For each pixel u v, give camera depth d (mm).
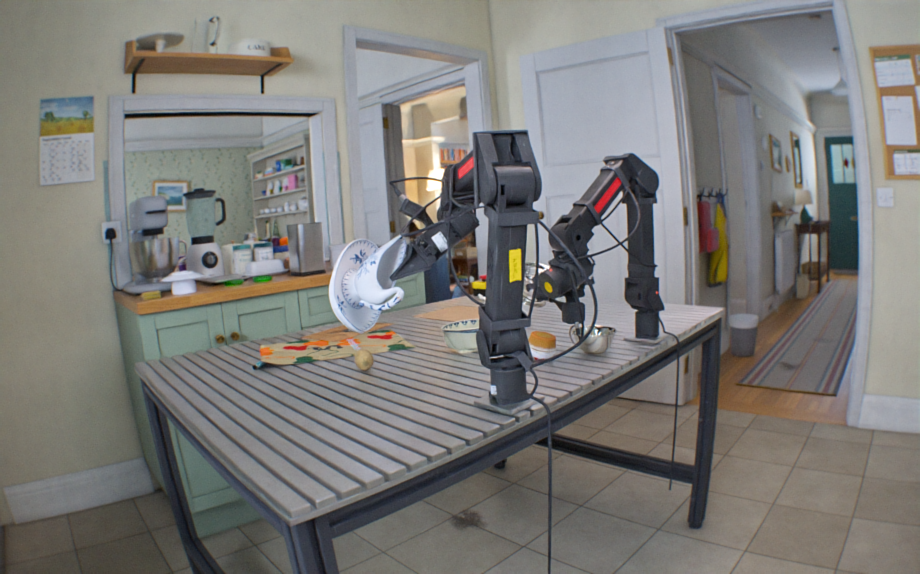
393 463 717
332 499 627
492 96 3474
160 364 1298
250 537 1747
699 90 3262
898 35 1662
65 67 1731
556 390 972
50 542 1494
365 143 4500
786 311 4632
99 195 1902
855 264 6647
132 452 2001
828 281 5909
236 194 5955
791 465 1867
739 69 3732
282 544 1713
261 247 2212
